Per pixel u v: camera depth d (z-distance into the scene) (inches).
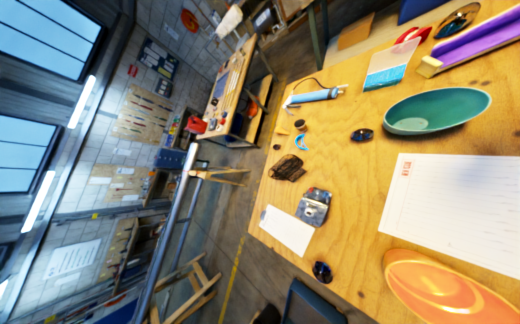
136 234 113.37
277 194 27.07
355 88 21.93
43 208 87.35
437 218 13.20
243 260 63.60
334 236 18.66
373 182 17.29
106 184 108.94
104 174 107.06
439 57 14.90
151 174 116.36
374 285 14.93
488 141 12.41
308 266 19.90
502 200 11.23
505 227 10.86
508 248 10.57
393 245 14.74
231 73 62.64
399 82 18.13
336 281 17.26
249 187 74.10
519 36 12.14
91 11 93.20
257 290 54.54
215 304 68.72
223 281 69.06
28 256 84.44
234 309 59.86
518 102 11.89
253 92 84.53
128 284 123.08
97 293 116.05
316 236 20.21
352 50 45.96
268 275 52.95
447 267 10.33
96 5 94.47
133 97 113.47
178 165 139.44
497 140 12.11
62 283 99.03
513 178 11.15
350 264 16.76
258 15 82.53
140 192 129.42
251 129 75.40
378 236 15.71
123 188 118.07
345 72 23.85
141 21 106.00
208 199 102.69
